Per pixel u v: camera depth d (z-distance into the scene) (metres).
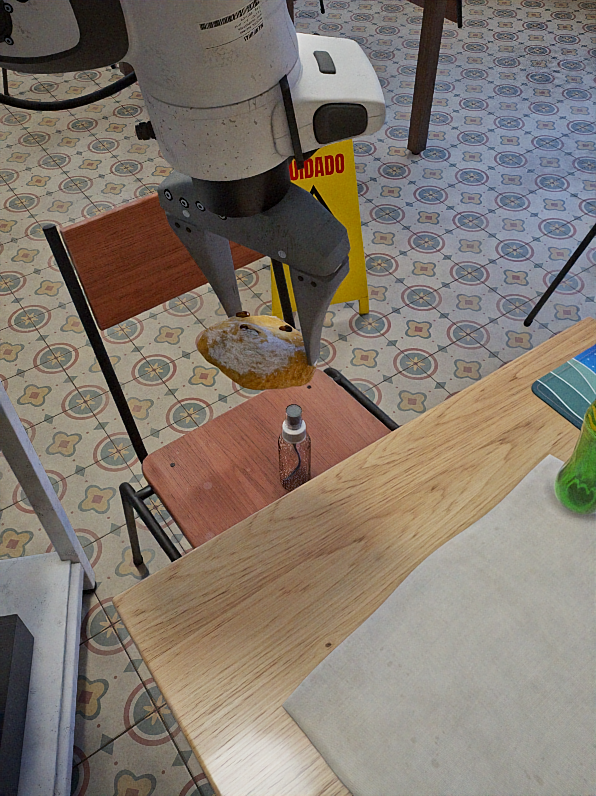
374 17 3.534
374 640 0.637
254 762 0.573
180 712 0.599
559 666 0.622
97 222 0.956
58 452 1.712
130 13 0.319
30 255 2.244
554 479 0.753
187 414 1.791
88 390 1.850
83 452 1.712
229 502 1.070
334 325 2.013
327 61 0.386
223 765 0.572
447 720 0.592
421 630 0.643
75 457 1.702
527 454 0.779
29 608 1.285
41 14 0.312
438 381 1.862
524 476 0.759
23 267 2.203
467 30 3.412
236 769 0.570
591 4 3.599
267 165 0.385
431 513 0.729
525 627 0.645
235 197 0.413
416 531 0.714
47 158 2.644
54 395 1.838
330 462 1.120
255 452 1.134
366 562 0.691
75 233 0.945
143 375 1.885
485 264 2.197
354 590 0.672
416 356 1.926
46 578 1.324
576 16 3.501
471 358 1.919
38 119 2.846
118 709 1.310
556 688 0.609
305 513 0.730
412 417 1.778
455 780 0.562
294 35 0.361
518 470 0.765
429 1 2.257
